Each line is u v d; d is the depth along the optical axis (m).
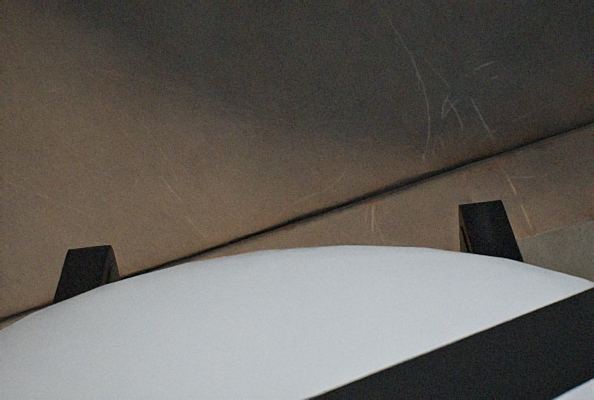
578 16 0.126
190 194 0.175
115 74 0.167
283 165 0.161
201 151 0.168
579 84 0.131
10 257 0.209
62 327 0.077
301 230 0.165
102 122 0.174
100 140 0.177
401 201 0.152
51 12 0.165
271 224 0.170
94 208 0.188
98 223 0.190
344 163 0.155
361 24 0.140
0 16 0.171
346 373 0.066
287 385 0.065
